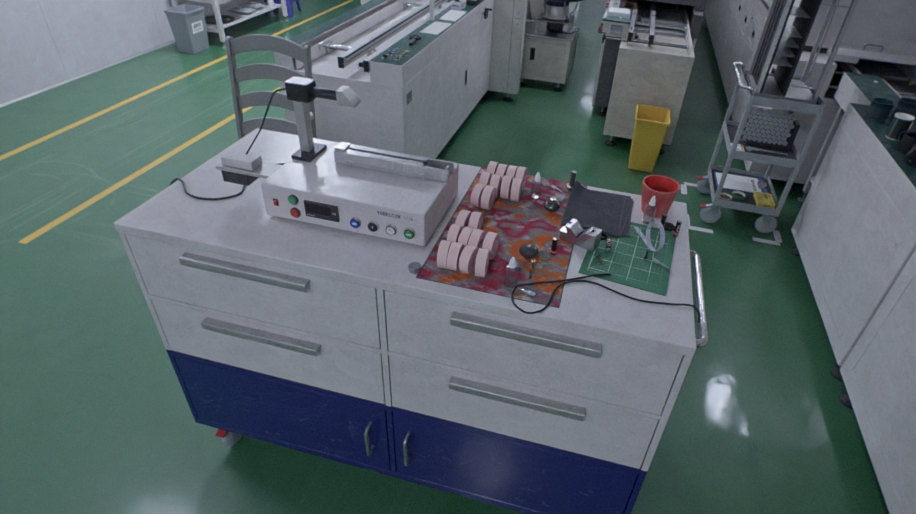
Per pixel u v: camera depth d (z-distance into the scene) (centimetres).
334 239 146.2
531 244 143.2
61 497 187.1
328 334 150.7
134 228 145.2
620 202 170.1
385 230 144.6
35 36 446.1
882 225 230.9
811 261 295.5
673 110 410.2
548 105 503.0
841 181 278.3
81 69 489.6
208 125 426.0
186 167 371.9
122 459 199.5
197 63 535.1
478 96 466.1
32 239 299.0
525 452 158.7
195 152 389.7
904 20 341.8
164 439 207.0
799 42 295.0
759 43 322.5
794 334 275.3
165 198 157.1
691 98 541.2
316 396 168.7
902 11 339.5
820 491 206.4
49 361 233.2
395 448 174.1
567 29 530.2
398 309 138.4
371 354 151.0
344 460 185.9
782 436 225.4
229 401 182.7
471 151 417.8
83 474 194.1
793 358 261.7
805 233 311.3
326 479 198.2
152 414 215.4
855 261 247.7
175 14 531.5
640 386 132.8
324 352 155.6
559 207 162.7
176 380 229.3
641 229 158.8
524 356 136.8
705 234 344.4
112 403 218.4
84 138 396.3
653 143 393.3
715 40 657.1
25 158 368.4
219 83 497.0
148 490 190.9
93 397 220.1
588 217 162.0
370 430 171.9
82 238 302.4
